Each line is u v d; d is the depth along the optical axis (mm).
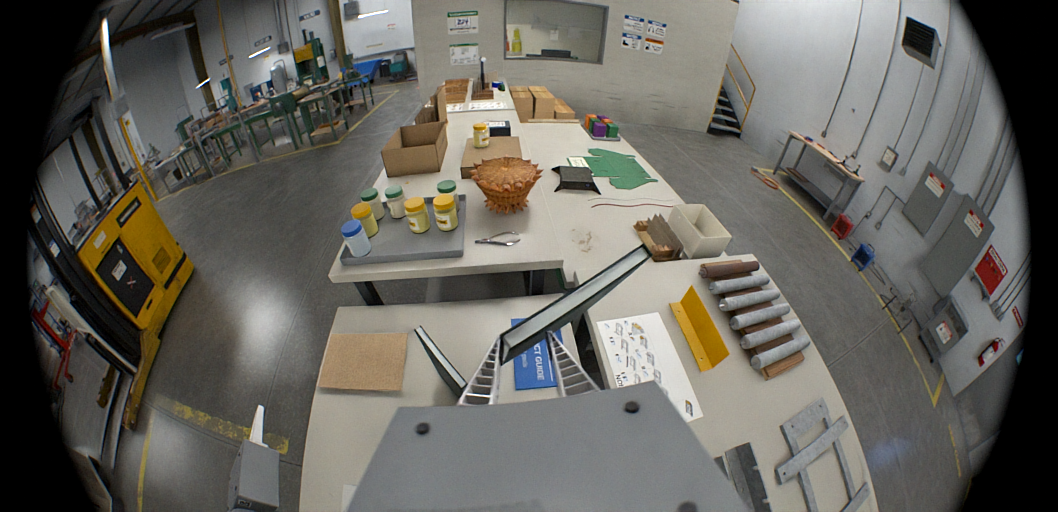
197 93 6601
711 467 63
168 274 1325
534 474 76
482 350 686
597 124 1673
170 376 955
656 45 3602
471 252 794
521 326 207
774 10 2855
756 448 397
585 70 3909
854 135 2298
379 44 8636
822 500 257
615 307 672
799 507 270
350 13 7320
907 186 1526
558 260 785
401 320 735
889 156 1702
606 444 85
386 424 530
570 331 734
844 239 2536
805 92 3012
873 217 2230
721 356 516
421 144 1329
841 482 266
